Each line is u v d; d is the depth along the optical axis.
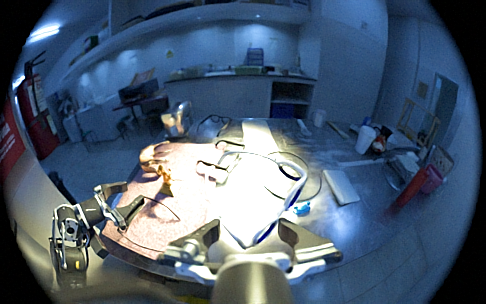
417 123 1.257
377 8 0.722
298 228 0.147
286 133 0.694
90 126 2.122
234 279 0.065
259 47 2.191
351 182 0.422
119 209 0.207
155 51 2.090
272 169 0.496
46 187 0.168
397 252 0.597
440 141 0.999
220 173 0.485
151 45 1.994
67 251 0.077
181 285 0.705
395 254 0.594
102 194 0.228
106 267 0.364
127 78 2.338
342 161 0.515
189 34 1.974
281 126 0.753
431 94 0.758
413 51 0.786
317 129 0.733
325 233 0.295
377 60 1.365
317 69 1.675
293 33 1.973
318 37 1.417
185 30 1.913
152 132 2.560
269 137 0.658
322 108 2.032
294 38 2.035
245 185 0.442
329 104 1.980
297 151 0.576
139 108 2.832
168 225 0.321
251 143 0.621
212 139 0.658
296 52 2.209
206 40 2.081
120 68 2.155
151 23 1.314
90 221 0.152
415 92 1.154
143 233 0.290
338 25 1.181
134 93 2.012
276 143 0.624
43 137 0.177
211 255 0.271
